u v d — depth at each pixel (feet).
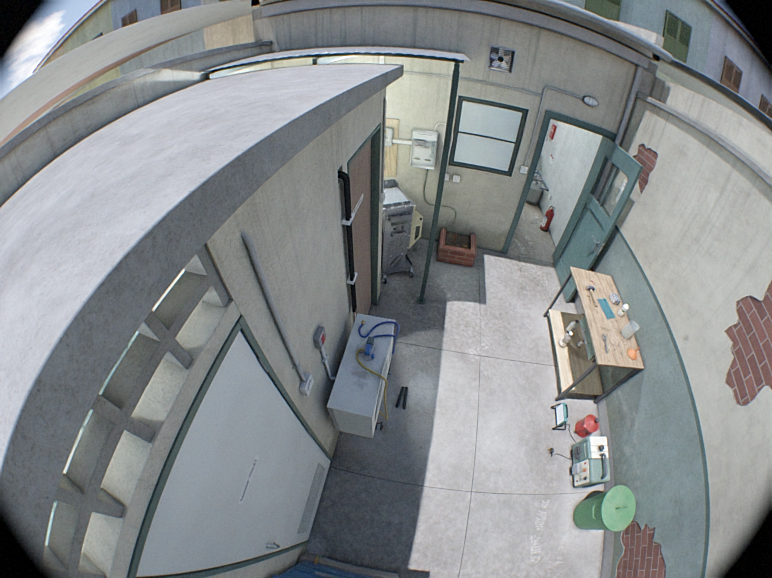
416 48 7.467
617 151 7.798
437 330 10.470
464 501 6.500
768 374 1.950
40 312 0.615
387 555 5.499
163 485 1.397
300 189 3.146
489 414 8.286
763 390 1.981
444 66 8.340
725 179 3.409
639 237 7.299
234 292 2.267
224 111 2.347
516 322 10.766
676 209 5.457
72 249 0.869
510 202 11.685
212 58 6.138
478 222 12.801
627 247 7.972
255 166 1.612
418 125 10.211
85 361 0.678
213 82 5.217
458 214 12.746
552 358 9.628
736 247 3.259
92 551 0.701
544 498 6.321
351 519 6.163
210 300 2.185
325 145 3.550
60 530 0.523
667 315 5.667
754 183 2.451
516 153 10.134
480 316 10.945
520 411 8.305
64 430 0.538
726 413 2.868
